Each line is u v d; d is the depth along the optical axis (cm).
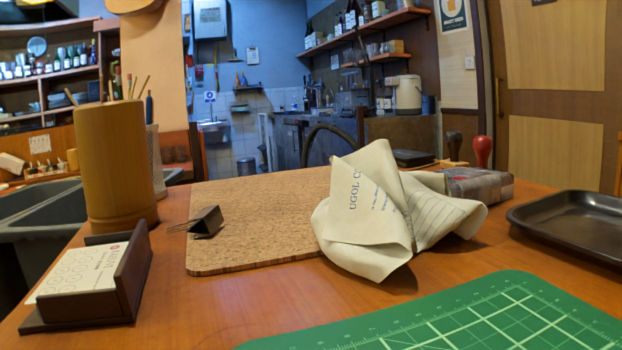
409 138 240.6
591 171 141.3
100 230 29.9
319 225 24.0
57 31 345.8
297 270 22.9
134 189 30.6
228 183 48.5
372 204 21.6
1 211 75.4
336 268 22.8
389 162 25.5
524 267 19.9
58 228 47.6
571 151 152.0
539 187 37.3
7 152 175.4
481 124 204.6
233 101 450.3
